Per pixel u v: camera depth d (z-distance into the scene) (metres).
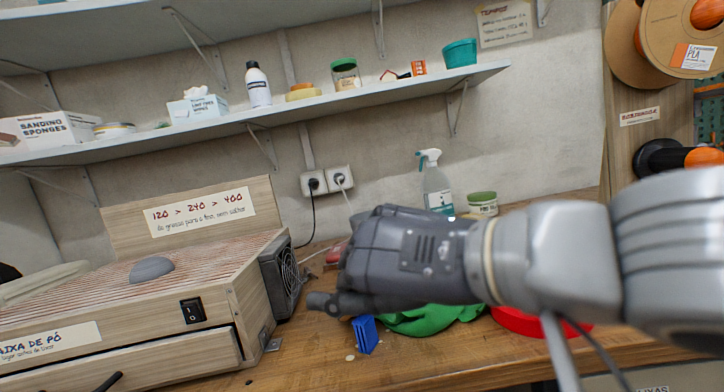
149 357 0.377
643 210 0.134
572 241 0.147
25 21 0.672
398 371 0.338
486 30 0.914
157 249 0.674
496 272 0.164
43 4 0.711
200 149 0.951
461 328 0.390
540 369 0.319
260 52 0.911
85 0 0.655
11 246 0.875
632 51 0.544
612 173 0.605
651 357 0.319
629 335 0.326
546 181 0.995
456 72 0.724
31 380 0.377
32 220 0.934
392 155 0.969
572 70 0.942
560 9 0.914
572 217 0.154
